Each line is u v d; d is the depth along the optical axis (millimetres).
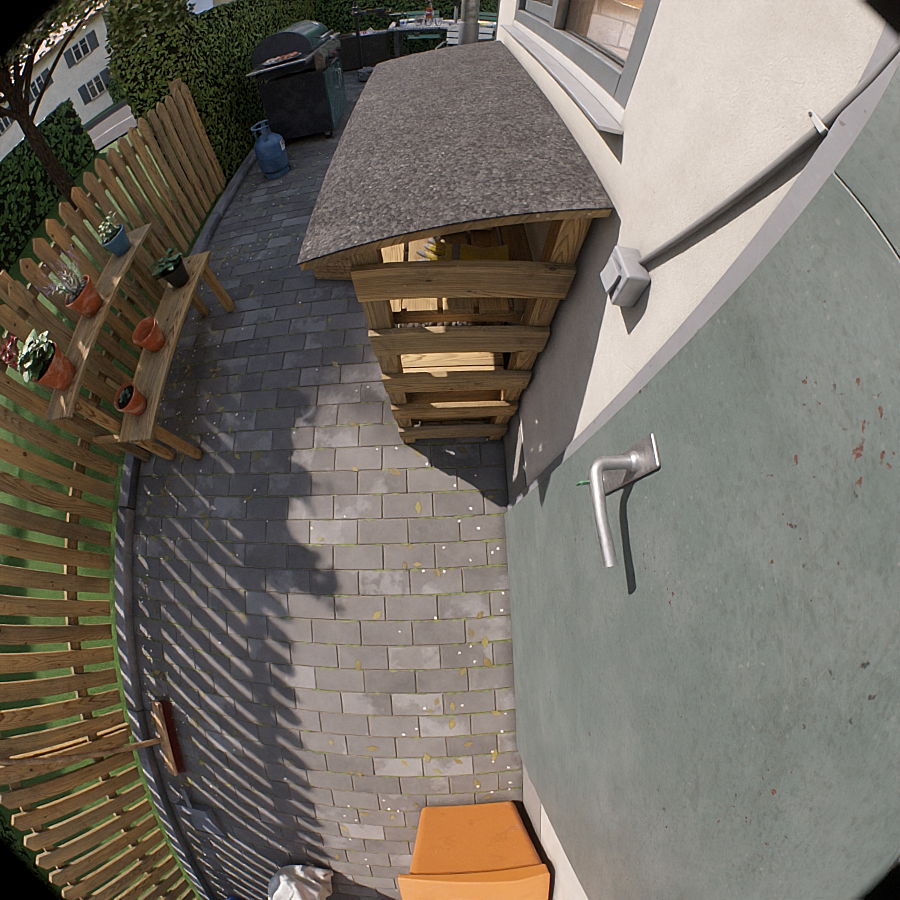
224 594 1287
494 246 878
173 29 663
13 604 553
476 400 1299
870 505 121
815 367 163
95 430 1055
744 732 188
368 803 1040
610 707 454
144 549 1306
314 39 1418
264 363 1613
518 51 695
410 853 952
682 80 212
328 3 2164
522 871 583
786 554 192
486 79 648
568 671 660
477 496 1469
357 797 1047
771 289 191
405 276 604
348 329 1682
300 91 1785
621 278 409
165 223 1493
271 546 1365
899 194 56
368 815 1017
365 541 1395
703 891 114
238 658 1209
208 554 1334
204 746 1044
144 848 523
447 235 885
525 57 655
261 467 1462
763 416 220
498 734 1178
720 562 269
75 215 787
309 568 1350
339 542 1388
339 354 1638
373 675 1236
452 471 1495
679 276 339
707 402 290
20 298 615
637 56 258
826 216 120
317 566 1354
